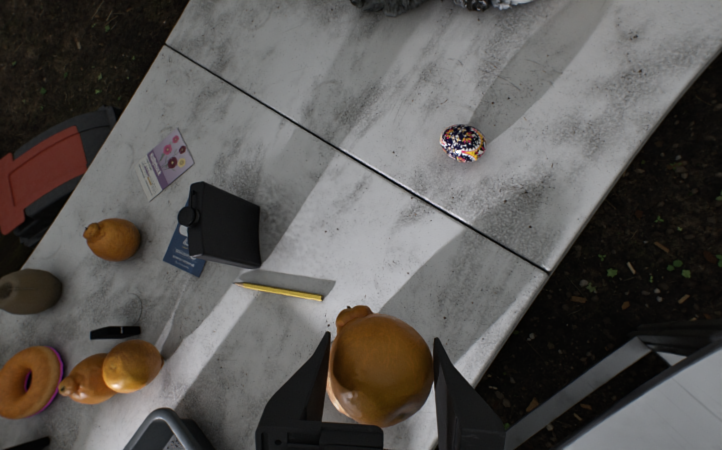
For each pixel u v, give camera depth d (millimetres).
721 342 509
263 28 735
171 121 777
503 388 1163
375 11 649
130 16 2078
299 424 211
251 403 604
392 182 613
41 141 1300
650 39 502
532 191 516
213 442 615
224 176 705
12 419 732
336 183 622
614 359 962
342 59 660
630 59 505
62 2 2285
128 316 724
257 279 641
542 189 512
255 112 707
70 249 809
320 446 204
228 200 595
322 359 260
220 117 734
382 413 267
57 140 1283
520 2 557
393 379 264
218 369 636
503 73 558
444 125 575
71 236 816
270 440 213
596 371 970
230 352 634
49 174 1267
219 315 655
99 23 2157
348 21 670
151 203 756
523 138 532
